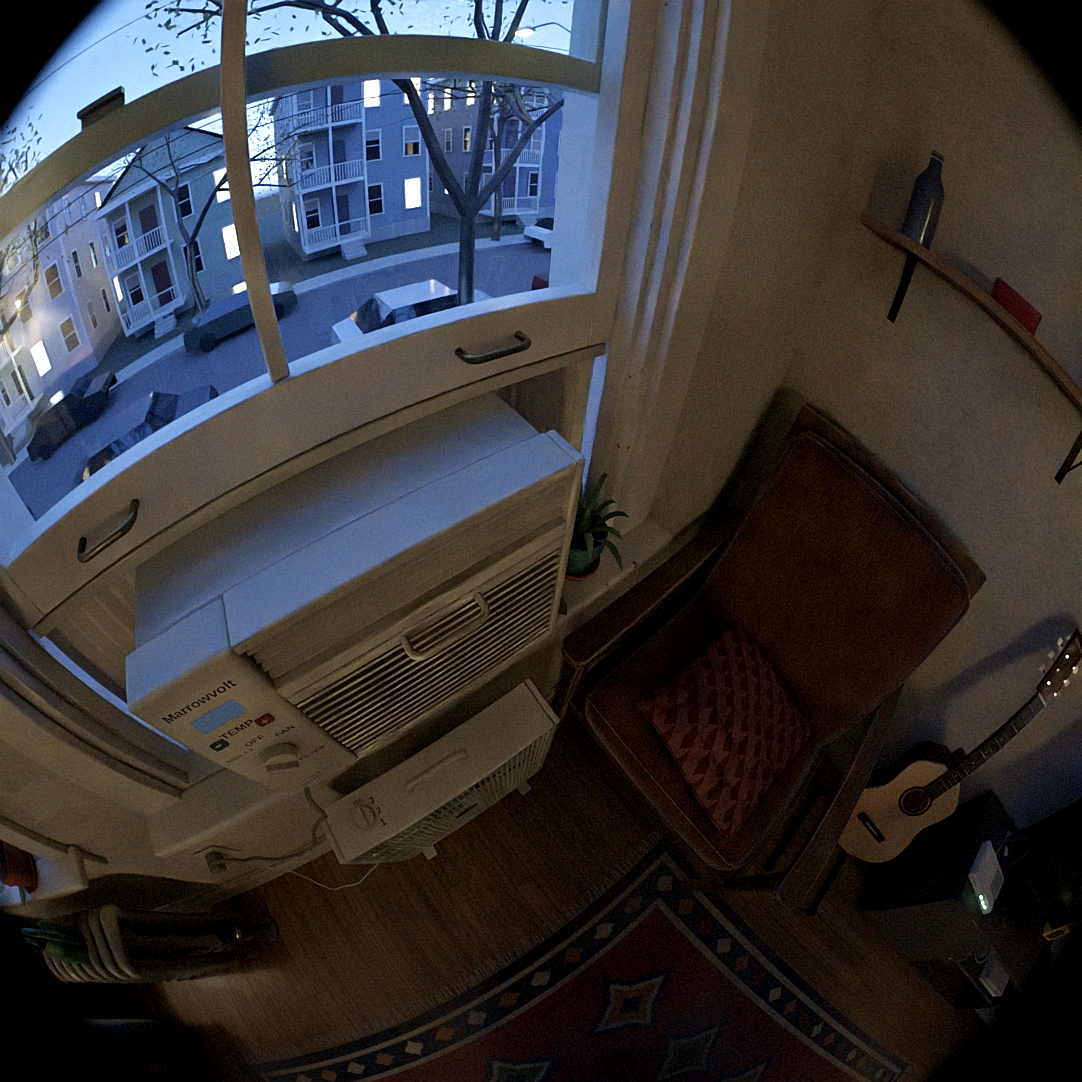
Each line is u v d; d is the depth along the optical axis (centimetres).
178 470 23.6
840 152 43.2
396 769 63.4
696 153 30.1
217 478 26.7
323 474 32.8
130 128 8.0
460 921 79.0
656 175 32.1
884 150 39.9
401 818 57.8
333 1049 41.8
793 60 24.7
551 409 52.4
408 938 73.2
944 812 53.2
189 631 21.4
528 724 71.6
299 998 51.2
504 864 91.3
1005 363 38.3
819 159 41.4
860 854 74.0
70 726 17.6
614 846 96.2
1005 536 47.8
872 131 39.3
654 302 41.9
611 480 62.0
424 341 33.4
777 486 79.8
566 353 46.1
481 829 97.4
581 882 89.0
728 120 26.7
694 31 19.7
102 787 21.3
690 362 50.8
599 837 97.9
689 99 25.2
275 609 23.8
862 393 71.6
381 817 57.3
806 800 101.7
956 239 37.1
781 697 80.0
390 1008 57.1
